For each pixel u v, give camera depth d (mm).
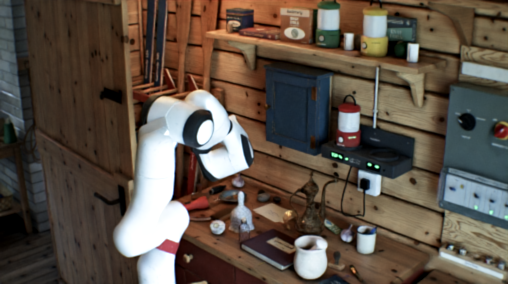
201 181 2863
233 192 2639
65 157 2548
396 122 2130
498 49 1782
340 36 2111
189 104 1662
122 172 2194
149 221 1657
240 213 2305
